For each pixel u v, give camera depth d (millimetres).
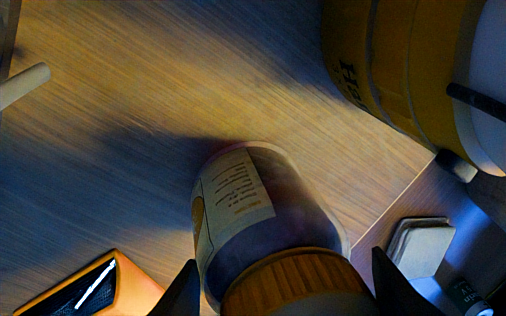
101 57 153
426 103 108
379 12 119
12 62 142
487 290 451
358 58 136
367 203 229
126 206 189
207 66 166
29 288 198
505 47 74
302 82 180
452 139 107
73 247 192
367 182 221
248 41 165
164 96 167
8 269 189
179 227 203
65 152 168
